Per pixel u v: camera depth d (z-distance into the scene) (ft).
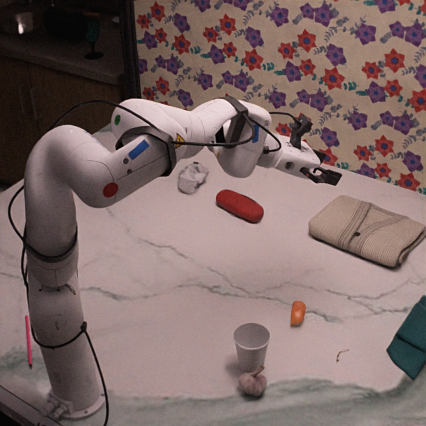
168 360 4.673
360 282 5.307
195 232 5.913
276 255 5.621
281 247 5.709
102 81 8.196
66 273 3.636
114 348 4.775
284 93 6.666
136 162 3.256
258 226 5.965
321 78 6.332
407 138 6.130
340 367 4.571
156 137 3.258
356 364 4.588
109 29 9.457
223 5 6.520
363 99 6.189
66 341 3.868
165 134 3.282
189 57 7.111
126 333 4.900
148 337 4.864
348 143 6.540
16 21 10.305
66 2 10.465
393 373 4.501
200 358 4.683
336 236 5.608
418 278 5.321
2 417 6.390
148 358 4.691
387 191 6.386
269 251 5.668
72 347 3.925
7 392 4.439
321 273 5.414
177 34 7.037
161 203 6.298
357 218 5.809
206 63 7.024
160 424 4.207
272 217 6.074
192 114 3.748
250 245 5.742
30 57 8.801
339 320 4.959
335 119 6.483
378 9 5.629
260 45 6.527
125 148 3.226
